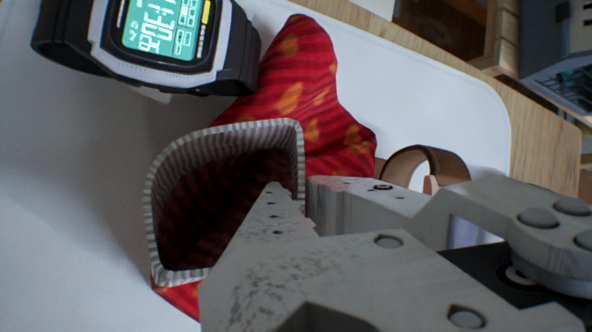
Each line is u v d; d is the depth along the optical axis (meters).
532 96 1.477
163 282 0.116
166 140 0.174
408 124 0.227
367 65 0.220
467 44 1.404
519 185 0.082
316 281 0.056
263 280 0.056
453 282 0.055
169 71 0.128
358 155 0.191
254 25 0.196
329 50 0.166
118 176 0.165
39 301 0.148
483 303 0.050
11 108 0.150
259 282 0.055
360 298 0.052
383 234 0.070
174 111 0.177
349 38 0.217
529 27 0.875
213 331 0.053
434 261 0.061
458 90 0.246
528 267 0.062
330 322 0.050
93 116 0.163
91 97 0.163
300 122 0.190
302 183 0.123
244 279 0.056
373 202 0.104
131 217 0.165
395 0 0.787
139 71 0.125
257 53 0.159
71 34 0.122
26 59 0.154
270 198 0.112
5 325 0.142
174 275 0.107
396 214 0.095
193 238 0.168
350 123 0.206
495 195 0.076
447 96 0.242
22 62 0.153
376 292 0.053
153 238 0.109
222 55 0.138
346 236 0.069
